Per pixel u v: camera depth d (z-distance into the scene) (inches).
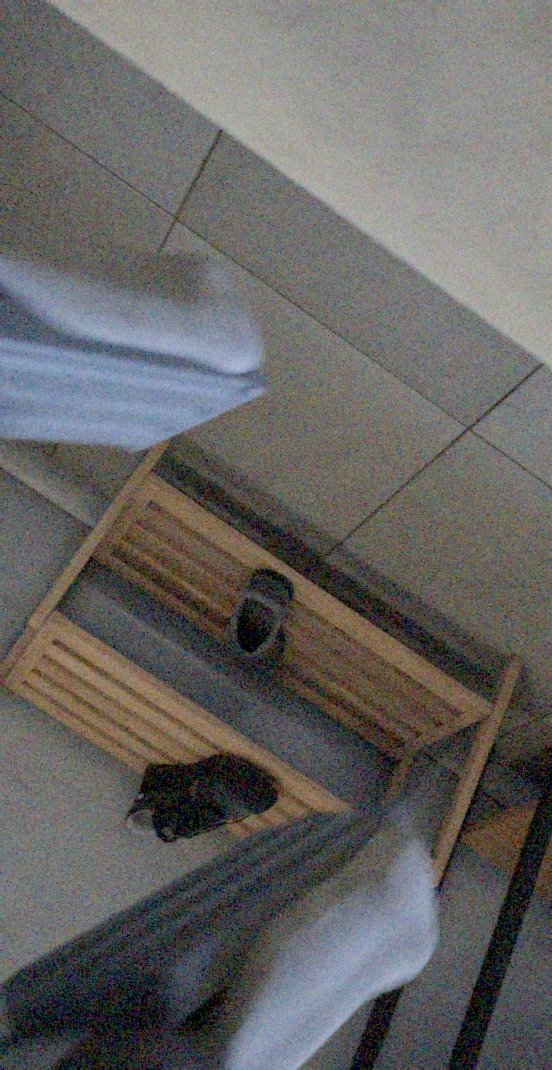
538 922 76.24
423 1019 70.25
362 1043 66.31
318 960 3.06
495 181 5.51
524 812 68.51
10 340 2.90
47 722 68.67
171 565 71.10
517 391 53.92
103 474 74.63
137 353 3.36
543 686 70.88
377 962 3.36
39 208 58.78
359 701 72.53
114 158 54.09
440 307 52.20
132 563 72.84
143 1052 2.43
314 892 3.20
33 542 73.22
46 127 54.53
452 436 58.12
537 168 5.36
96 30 5.86
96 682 61.81
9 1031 2.86
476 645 70.72
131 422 3.81
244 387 3.88
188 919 2.89
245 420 64.27
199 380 3.66
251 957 2.87
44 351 3.02
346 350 56.86
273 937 2.95
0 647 69.45
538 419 54.66
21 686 66.85
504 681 68.35
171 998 2.62
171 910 3.08
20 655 68.14
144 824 66.52
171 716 61.63
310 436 62.88
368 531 66.89
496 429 56.34
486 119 5.29
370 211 5.96
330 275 53.62
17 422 3.48
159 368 3.44
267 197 51.81
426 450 59.72
